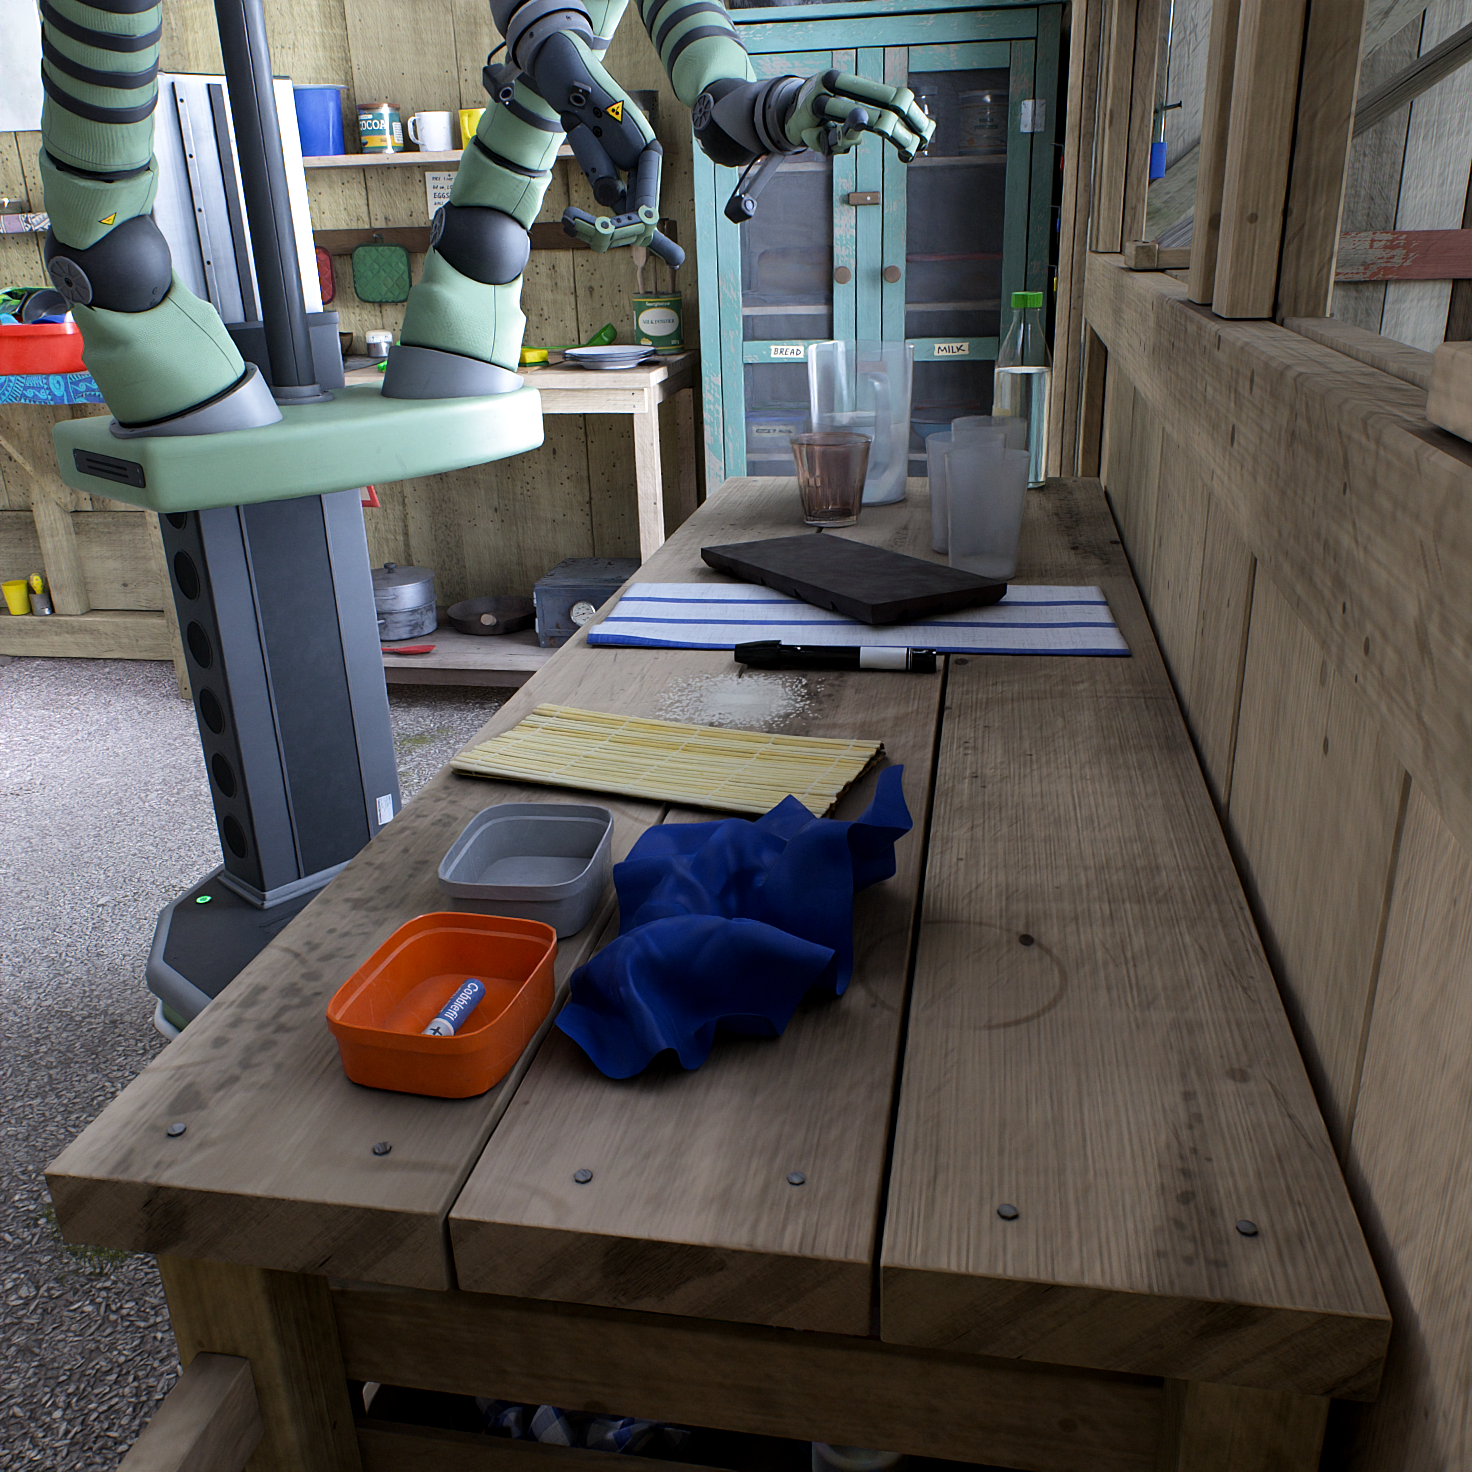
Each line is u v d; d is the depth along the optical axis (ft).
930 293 9.207
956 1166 1.576
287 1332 1.778
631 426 11.399
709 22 4.196
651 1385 1.885
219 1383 1.719
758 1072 1.762
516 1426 2.218
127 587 12.799
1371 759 1.596
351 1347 1.969
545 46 3.206
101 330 4.517
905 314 9.286
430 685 11.798
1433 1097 1.335
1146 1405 1.734
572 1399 1.924
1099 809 2.477
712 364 9.613
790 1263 1.458
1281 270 2.166
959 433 9.512
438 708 11.235
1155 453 3.737
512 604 11.998
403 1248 1.559
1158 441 3.679
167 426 4.637
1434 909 1.353
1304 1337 1.369
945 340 9.259
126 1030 6.860
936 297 9.209
